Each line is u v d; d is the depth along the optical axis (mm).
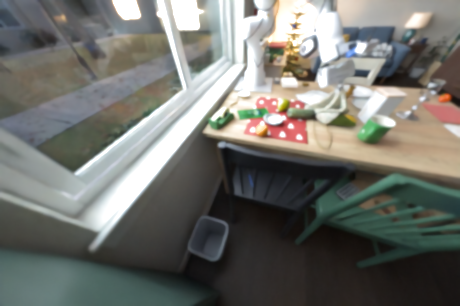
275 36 3313
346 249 945
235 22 1142
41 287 161
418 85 2602
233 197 814
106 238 358
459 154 544
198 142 786
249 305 788
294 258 924
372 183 784
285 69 3063
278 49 2355
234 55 1312
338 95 653
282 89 1029
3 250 207
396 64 2428
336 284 831
